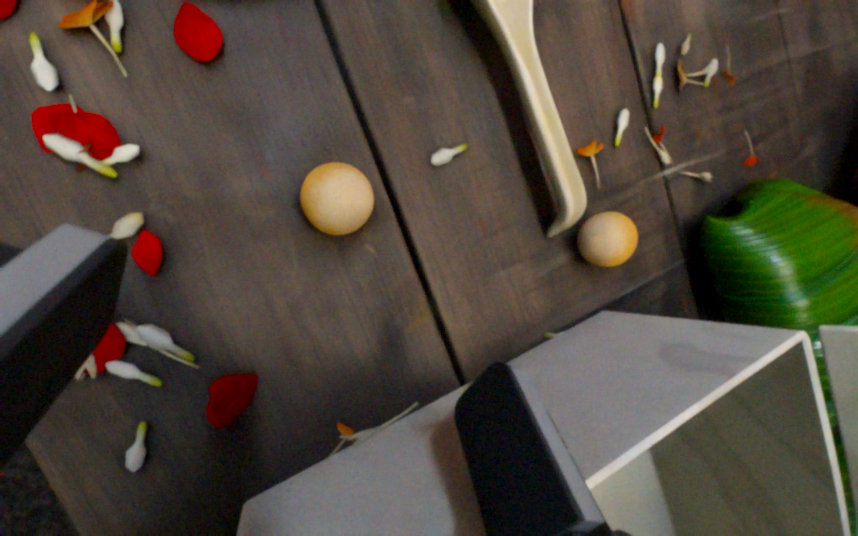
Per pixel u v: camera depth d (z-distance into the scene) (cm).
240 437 14.6
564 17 19.3
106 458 13.2
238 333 14.5
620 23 20.5
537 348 18.7
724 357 12.5
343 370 15.9
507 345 18.6
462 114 17.5
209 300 14.2
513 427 7.8
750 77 24.1
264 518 13.1
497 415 8.3
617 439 10.6
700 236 21.4
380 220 16.3
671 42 21.8
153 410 13.6
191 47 13.6
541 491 6.7
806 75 25.9
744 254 19.5
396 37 16.4
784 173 25.5
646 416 11.1
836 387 12.4
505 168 18.3
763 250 19.2
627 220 17.5
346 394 16.0
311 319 15.4
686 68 22.2
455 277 17.6
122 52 13.1
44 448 12.7
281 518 12.7
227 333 14.4
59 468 12.8
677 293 22.5
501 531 7.1
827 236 19.0
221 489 14.4
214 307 14.2
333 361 15.8
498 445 7.9
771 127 24.9
